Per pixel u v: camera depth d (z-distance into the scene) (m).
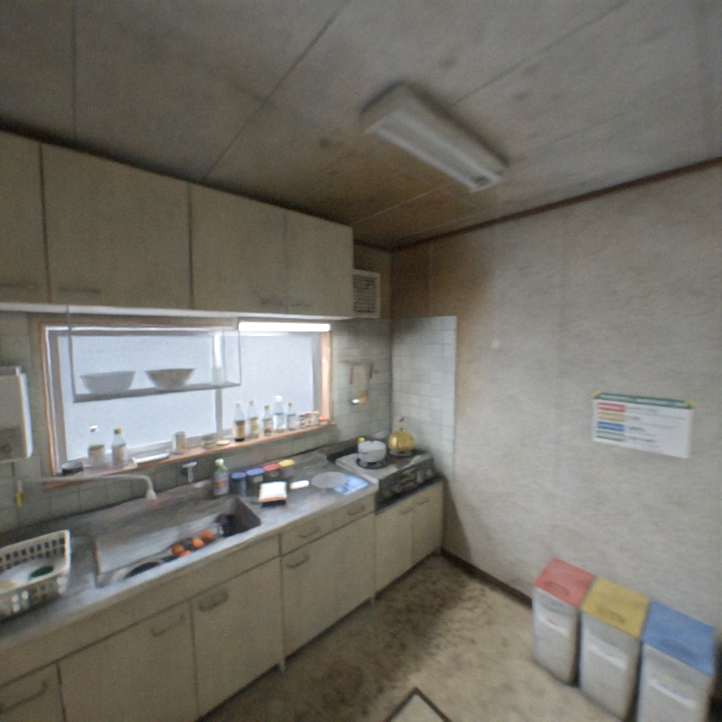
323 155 1.287
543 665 1.587
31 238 1.046
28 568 1.186
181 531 1.633
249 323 1.922
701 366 1.372
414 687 1.516
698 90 0.930
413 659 1.655
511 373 1.994
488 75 0.889
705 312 1.353
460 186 1.561
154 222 1.273
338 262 1.883
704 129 1.109
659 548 1.507
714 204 1.312
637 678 1.530
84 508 1.450
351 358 2.415
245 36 0.766
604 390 1.641
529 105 1.006
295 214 1.682
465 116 1.060
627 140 1.183
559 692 1.480
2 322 1.250
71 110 1.001
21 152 1.017
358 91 0.948
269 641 1.513
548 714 1.391
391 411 2.774
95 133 1.120
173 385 1.453
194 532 1.673
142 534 1.522
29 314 1.304
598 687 1.409
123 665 1.127
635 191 1.501
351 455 2.392
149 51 0.800
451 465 2.352
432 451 2.473
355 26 0.744
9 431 1.187
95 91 0.927
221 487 1.773
